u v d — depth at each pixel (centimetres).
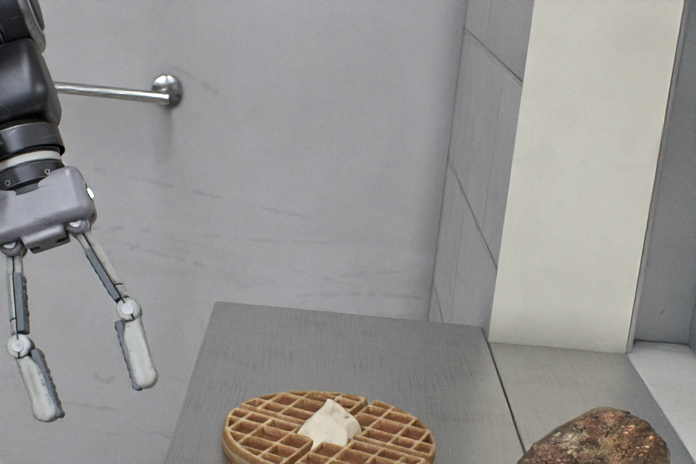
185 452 101.0
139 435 208.7
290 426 104.6
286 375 119.8
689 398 124.9
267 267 201.4
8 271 63.5
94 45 192.3
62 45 192.3
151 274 201.6
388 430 106.5
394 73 193.6
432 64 193.3
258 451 98.6
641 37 127.9
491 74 154.2
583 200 132.2
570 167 131.3
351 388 118.2
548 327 135.7
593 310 135.3
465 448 107.4
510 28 141.9
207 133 195.9
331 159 197.0
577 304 135.1
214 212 199.1
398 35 192.2
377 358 126.9
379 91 194.3
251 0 190.7
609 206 132.3
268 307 139.3
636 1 127.0
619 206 132.4
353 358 126.2
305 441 102.0
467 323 154.1
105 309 203.1
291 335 131.0
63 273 201.5
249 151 196.6
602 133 130.4
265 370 120.5
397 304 203.1
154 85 193.4
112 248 200.5
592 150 130.8
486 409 116.6
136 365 62.6
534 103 129.5
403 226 199.8
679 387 127.7
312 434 102.1
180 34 192.0
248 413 105.6
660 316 140.6
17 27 64.1
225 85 194.0
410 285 202.3
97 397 206.9
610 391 124.5
